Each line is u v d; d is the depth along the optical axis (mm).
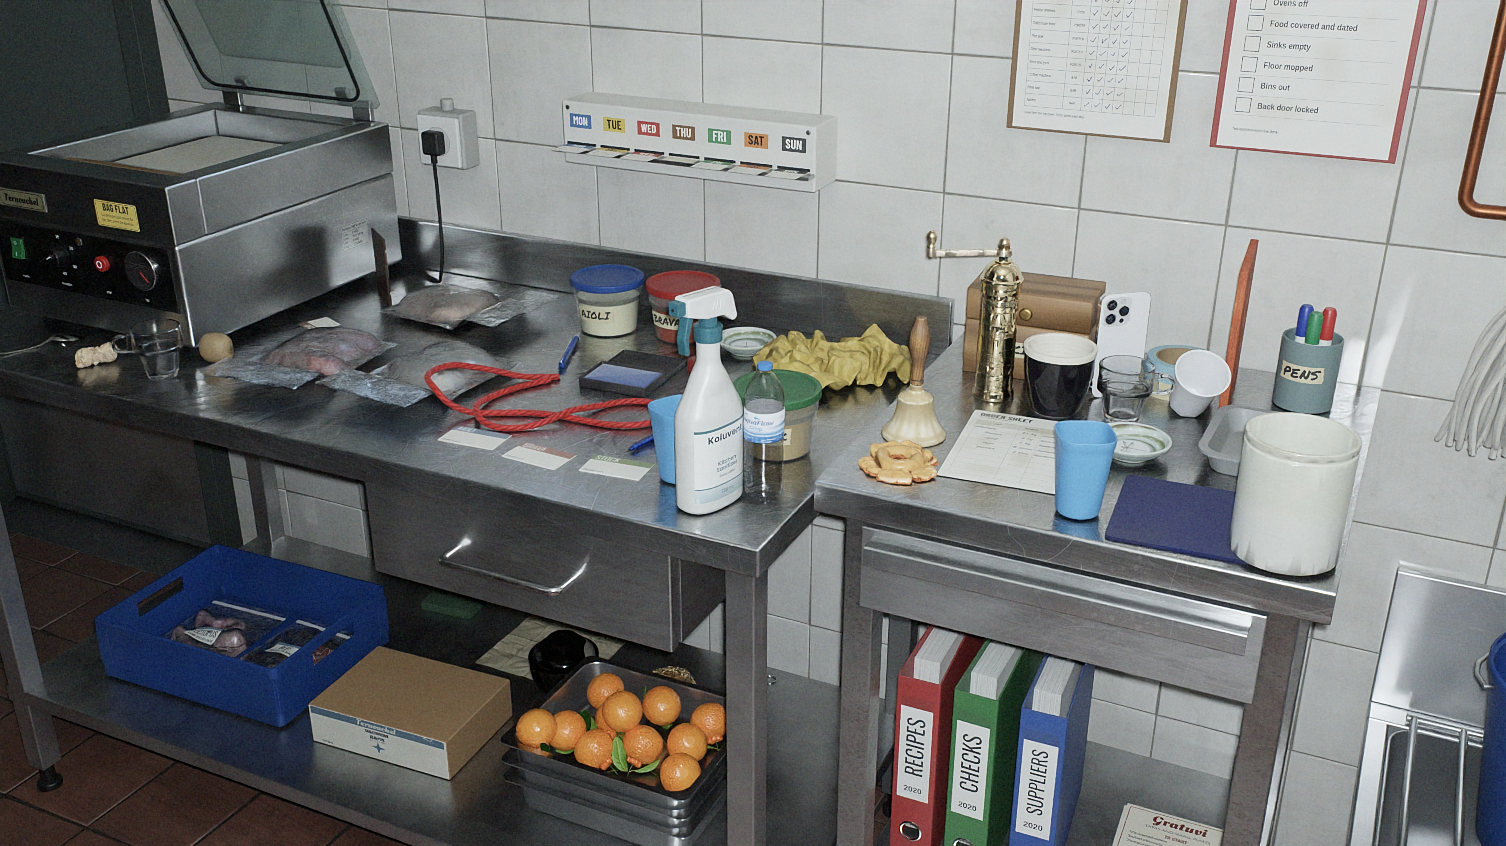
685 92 2246
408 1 2416
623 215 2384
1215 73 1890
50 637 3069
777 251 2279
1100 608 1548
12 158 2220
